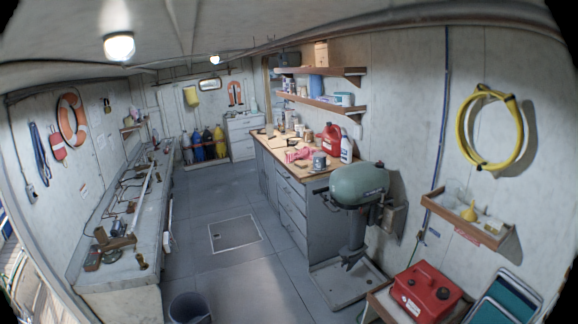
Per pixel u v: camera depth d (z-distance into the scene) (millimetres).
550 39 437
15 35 242
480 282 1016
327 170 1832
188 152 4376
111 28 612
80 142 1716
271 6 756
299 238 2184
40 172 1112
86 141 1983
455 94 1058
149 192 2422
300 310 1707
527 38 574
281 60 2714
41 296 1499
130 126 3390
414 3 662
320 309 1698
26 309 1113
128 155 3372
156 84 4077
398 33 1303
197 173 4318
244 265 2212
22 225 837
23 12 182
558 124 535
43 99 1225
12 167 815
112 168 2608
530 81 637
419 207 1468
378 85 1613
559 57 421
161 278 2046
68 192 1491
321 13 921
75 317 1177
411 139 1438
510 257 832
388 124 1613
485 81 870
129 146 3502
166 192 2498
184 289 1934
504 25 647
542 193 659
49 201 1193
